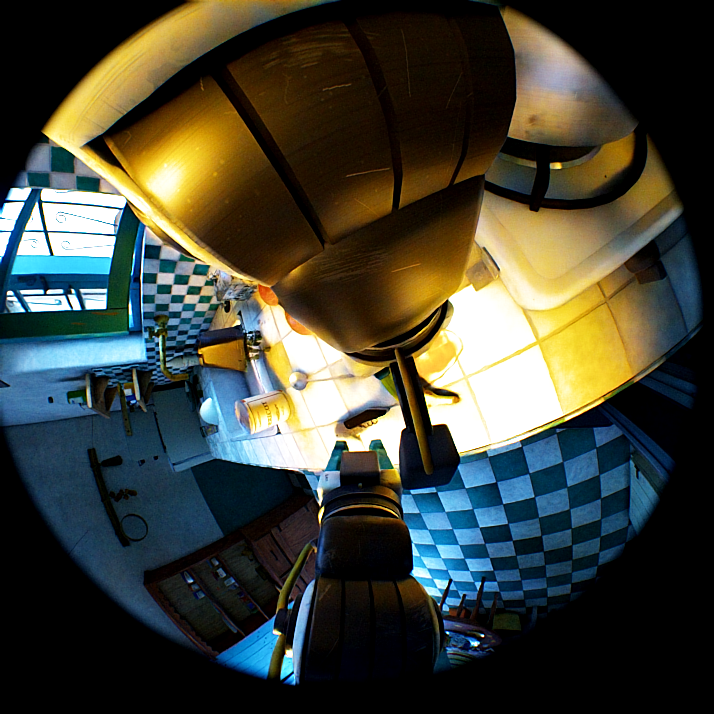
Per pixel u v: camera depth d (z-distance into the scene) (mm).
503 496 749
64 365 398
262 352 490
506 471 765
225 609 630
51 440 489
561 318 149
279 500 1786
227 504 1405
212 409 807
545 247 112
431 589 908
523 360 178
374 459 149
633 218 53
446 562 886
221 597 708
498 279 193
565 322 146
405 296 53
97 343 565
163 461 1221
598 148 56
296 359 408
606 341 113
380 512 107
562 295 105
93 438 819
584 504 420
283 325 429
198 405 1102
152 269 381
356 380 321
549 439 642
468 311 218
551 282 111
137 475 973
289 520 1421
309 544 91
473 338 215
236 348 391
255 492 1674
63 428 625
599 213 74
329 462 200
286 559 1138
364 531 89
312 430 394
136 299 598
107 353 595
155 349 692
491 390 201
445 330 236
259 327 493
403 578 55
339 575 61
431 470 59
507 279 148
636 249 56
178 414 1097
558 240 103
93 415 903
